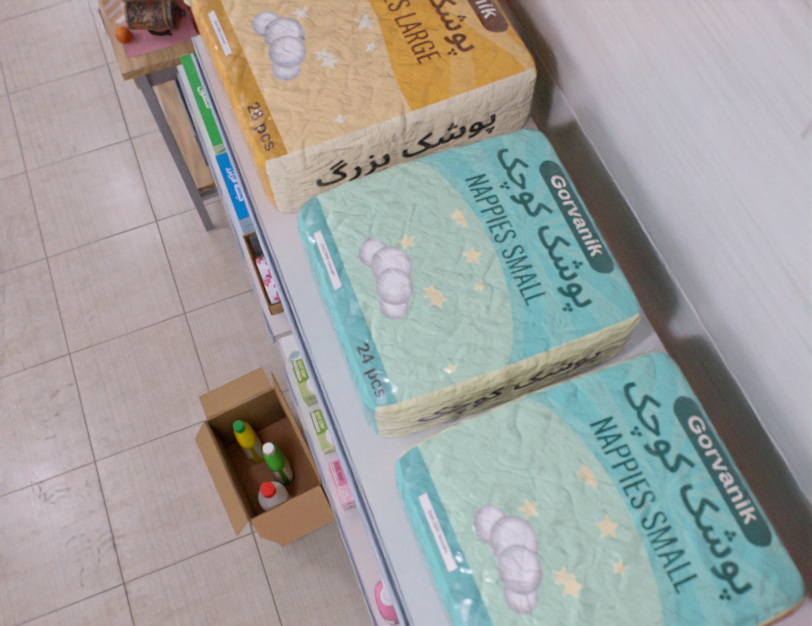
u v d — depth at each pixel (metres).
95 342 2.862
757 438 0.768
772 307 0.668
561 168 0.793
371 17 0.856
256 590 2.499
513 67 0.831
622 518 0.643
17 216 3.089
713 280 0.742
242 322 2.884
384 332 0.716
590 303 0.724
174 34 2.329
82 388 2.790
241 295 2.929
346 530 1.737
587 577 0.624
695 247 0.752
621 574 0.624
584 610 0.614
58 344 2.861
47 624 2.469
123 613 2.478
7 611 2.487
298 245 0.878
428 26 0.851
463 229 0.756
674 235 0.782
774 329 0.676
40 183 3.150
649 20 0.693
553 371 0.748
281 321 1.892
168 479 2.650
